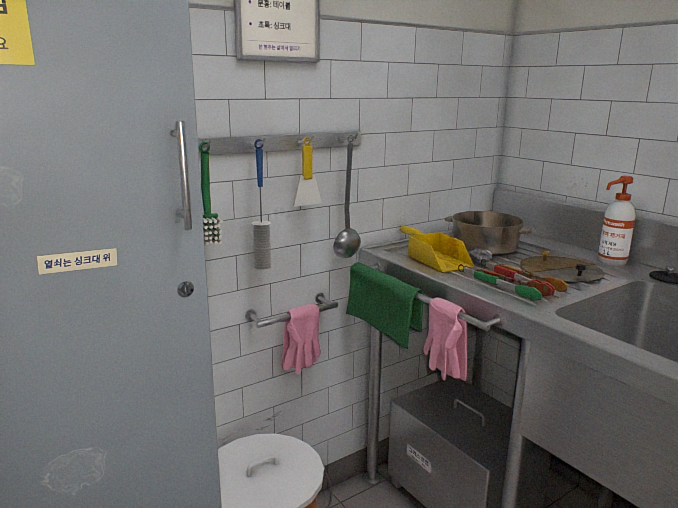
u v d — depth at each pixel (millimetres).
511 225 1751
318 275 1617
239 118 1350
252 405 1602
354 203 1625
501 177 1959
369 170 1625
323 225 1580
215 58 1278
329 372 1743
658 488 1029
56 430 869
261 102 1372
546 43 1729
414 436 1734
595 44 1601
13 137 733
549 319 1194
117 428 927
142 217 860
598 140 1641
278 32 1340
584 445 1148
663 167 1501
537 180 1838
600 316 1375
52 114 753
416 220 1790
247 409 1595
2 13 692
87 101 773
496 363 2124
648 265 1561
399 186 1709
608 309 1390
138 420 946
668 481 1011
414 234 1673
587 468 1151
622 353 1046
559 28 1687
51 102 748
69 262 814
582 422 1143
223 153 1339
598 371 1071
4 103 718
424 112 1689
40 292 803
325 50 1438
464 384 1908
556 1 1681
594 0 1584
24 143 742
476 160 1880
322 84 1459
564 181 1756
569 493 1869
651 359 1024
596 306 1352
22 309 795
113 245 845
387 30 1533
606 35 1570
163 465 998
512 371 2064
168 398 968
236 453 1488
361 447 1923
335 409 1801
